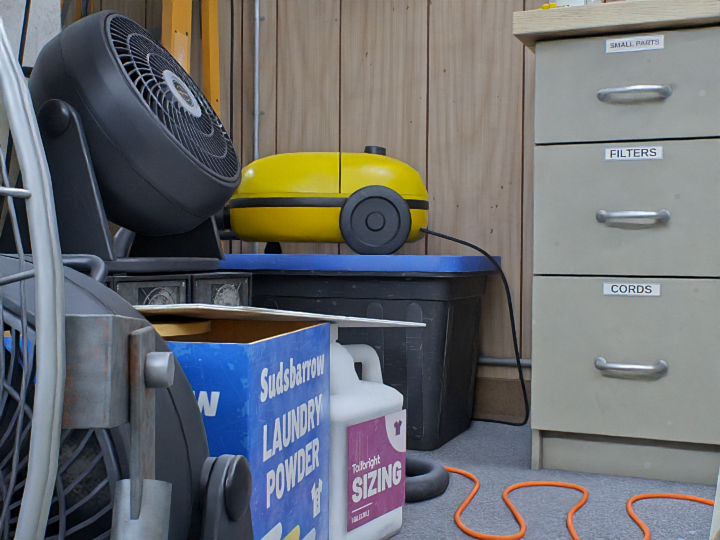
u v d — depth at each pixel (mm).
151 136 1217
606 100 1538
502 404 2088
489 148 2094
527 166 2059
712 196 1473
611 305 1540
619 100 1529
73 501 681
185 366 832
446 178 2137
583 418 1563
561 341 1576
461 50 2116
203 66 2262
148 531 341
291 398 944
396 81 2183
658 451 1552
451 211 2133
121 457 587
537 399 1594
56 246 315
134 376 340
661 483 1531
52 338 303
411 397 1765
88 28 1254
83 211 1188
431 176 2151
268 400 870
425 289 1732
